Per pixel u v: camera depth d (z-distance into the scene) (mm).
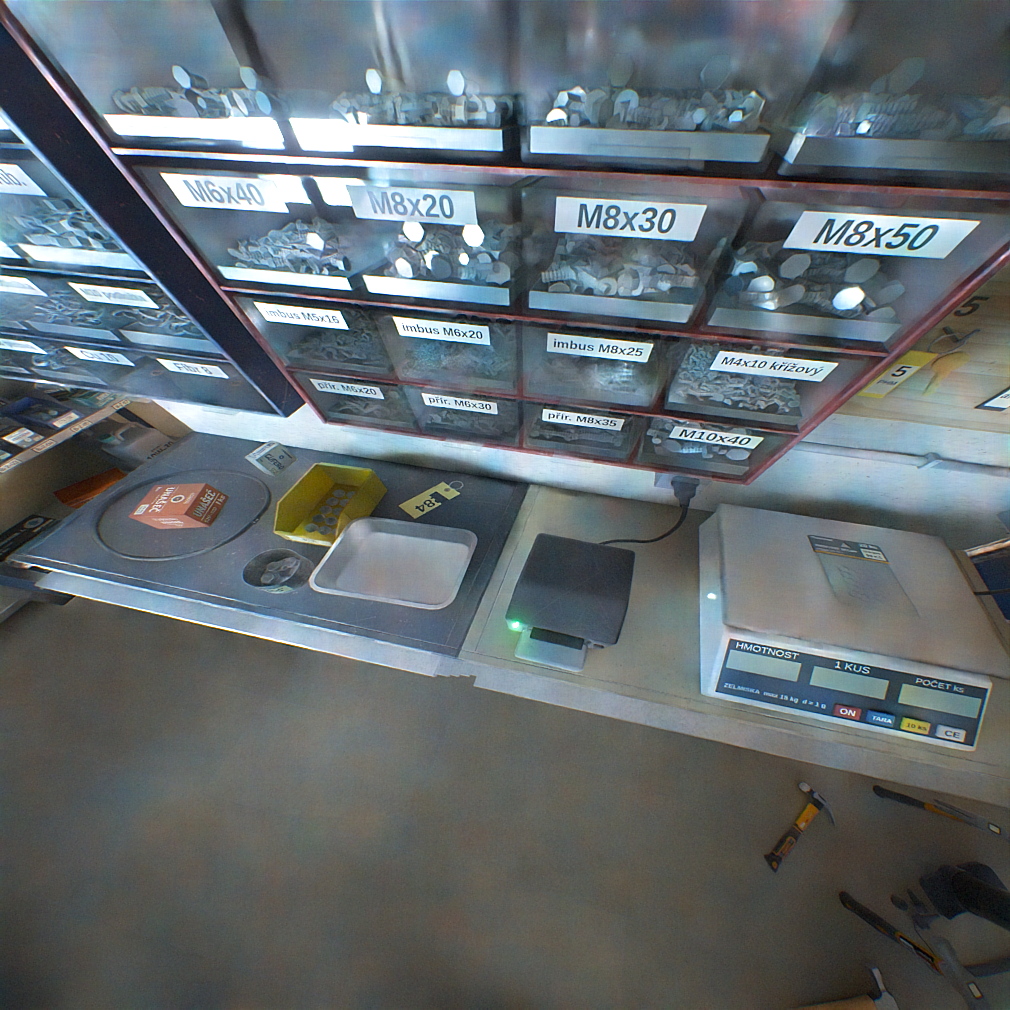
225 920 864
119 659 1248
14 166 212
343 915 871
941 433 399
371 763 1067
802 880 922
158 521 578
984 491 467
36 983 800
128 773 1043
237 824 975
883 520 569
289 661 1252
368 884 906
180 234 231
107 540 587
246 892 894
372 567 560
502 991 802
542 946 845
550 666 469
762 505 599
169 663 1242
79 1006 781
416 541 593
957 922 879
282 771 1052
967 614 420
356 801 1010
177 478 681
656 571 564
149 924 858
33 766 1051
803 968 829
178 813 988
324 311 262
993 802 421
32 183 219
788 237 169
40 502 1520
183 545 583
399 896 893
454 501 653
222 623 546
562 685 497
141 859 929
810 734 424
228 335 324
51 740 1093
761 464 325
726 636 423
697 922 872
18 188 223
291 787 1028
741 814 1004
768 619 413
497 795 1023
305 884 904
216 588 534
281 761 1067
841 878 925
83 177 219
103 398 1330
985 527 534
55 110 202
